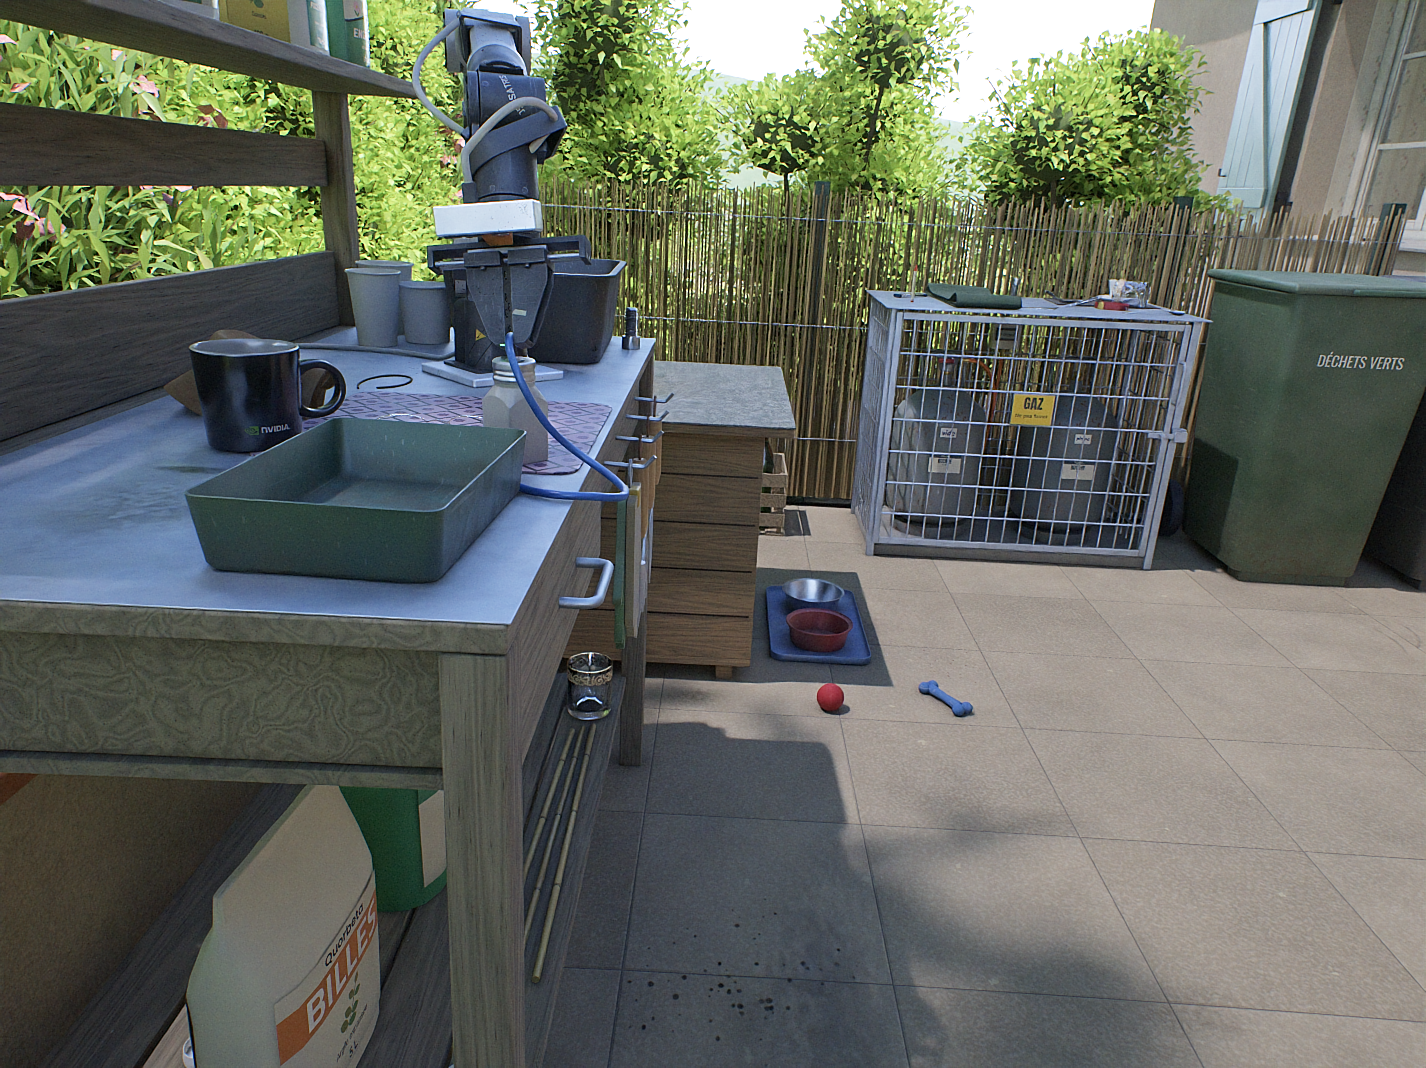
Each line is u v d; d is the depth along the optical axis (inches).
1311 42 191.32
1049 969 62.07
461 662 25.36
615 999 58.04
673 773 80.12
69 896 47.68
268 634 25.19
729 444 87.48
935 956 62.53
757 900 66.48
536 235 37.78
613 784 78.27
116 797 50.83
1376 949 65.61
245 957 36.28
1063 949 63.77
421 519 26.09
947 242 152.14
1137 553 128.88
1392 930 67.41
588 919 64.04
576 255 37.56
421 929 51.31
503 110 34.92
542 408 38.19
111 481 34.22
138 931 53.60
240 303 55.58
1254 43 208.73
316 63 49.24
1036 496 132.30
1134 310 126.99
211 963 36.03
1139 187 154.19
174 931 50.58
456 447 35.08
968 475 131.08
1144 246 137.59
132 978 47.69
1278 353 117.62
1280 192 198.91
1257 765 86.00
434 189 162.34
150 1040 44.50
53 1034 47.29
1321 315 115.08
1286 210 201.48
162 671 27.78
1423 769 86.95
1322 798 81.79
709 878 68.32
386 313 61.34
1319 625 115.61
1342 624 116.25
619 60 141.26
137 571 27.05
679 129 150.38
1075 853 73.06
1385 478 122.14
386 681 27.77
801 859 70.73
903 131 155.25
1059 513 131.49
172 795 56.02
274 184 59.06
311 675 27.75
